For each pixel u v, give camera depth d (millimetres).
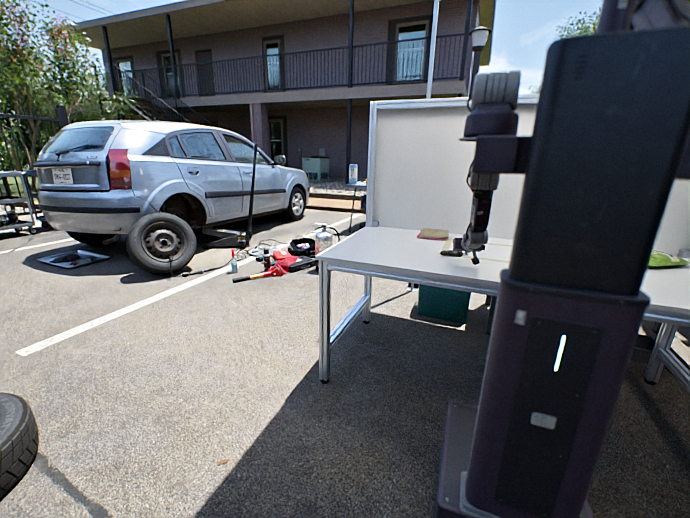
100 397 1592
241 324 2293
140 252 2953
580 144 586
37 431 1304
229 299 2681
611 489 1190
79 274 3166
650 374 1736
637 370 1866
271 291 2851
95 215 3114
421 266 1385
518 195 1798
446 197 1945
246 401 1582
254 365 1852
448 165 1894
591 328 645
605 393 669
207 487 1173
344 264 1475
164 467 1244
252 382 1714
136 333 2157
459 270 1344
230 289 2878
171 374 1765
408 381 1742
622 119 556
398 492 1167
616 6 594
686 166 602
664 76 523
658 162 554
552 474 756
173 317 2374
